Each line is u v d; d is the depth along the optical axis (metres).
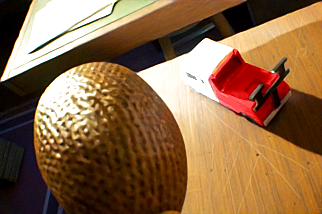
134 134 0.068
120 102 0.073
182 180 0.072
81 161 0.066
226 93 0.179
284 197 0.154
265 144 0.175
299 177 0.156
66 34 0.541
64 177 0.068
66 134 0.070
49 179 0.074
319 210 0.144
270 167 0.166
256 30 0.228
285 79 0.192
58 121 0.073
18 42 0.632
